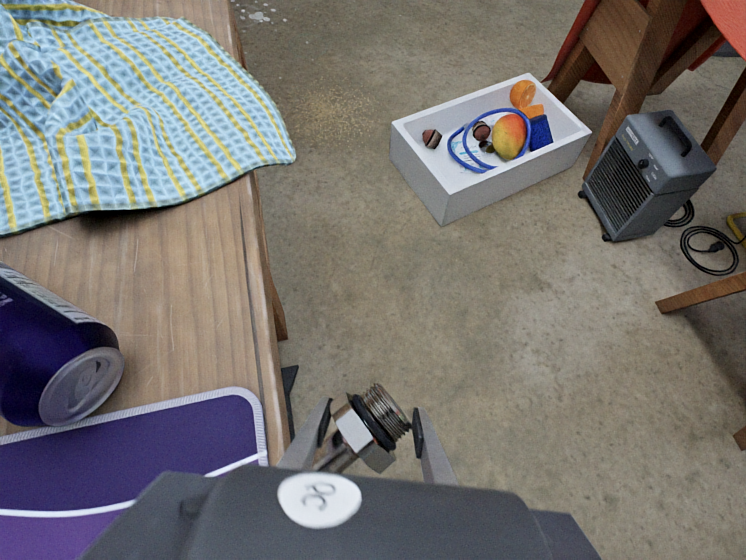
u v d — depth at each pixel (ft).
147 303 0.917
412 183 4.919
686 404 3.988
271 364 0.875
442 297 4.341
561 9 6.995
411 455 3.610
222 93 1.201
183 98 1.175
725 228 5.036
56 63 1.112
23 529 0.704
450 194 4.300
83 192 0.924
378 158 5.173
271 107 1.227
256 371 0.864
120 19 1.280
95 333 0.734
